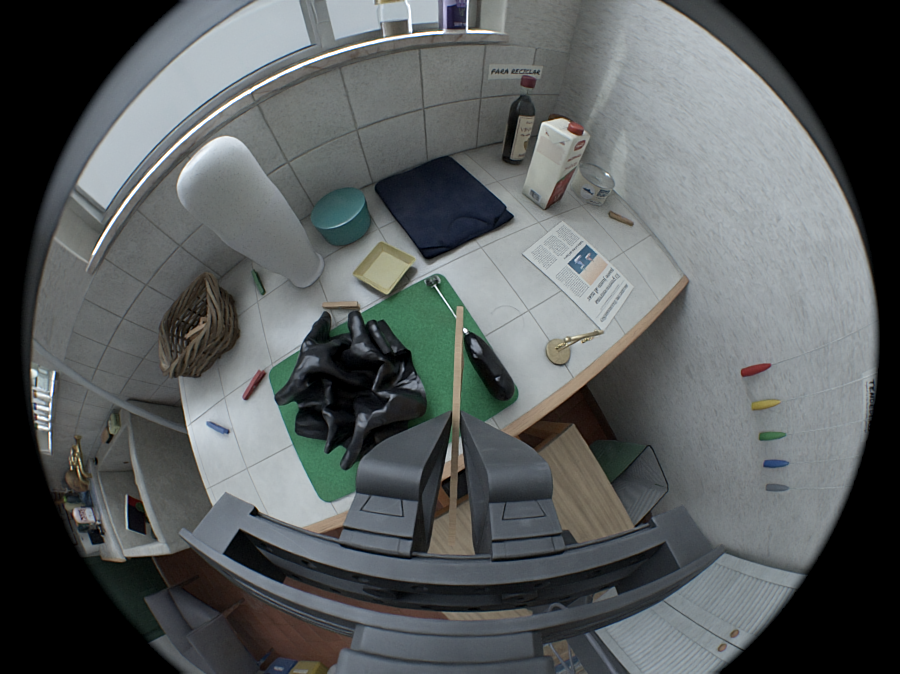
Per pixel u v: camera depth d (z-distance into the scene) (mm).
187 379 365
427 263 434
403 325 395
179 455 529
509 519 54
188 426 334
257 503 302
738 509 335
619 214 473
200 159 133
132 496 396
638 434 890
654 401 732
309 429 323
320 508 310
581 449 433
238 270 442
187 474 520
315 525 298
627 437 982
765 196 150
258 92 180
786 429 194
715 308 387
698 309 441
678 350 555
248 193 204
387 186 465
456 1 162
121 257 180
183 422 632
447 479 942
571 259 436
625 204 500
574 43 273
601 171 459
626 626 365
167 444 493
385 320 398
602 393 1061
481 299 413
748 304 288
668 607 313
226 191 175
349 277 427
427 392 365
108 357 245
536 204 482
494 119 476
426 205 460
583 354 385
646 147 352
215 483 304
